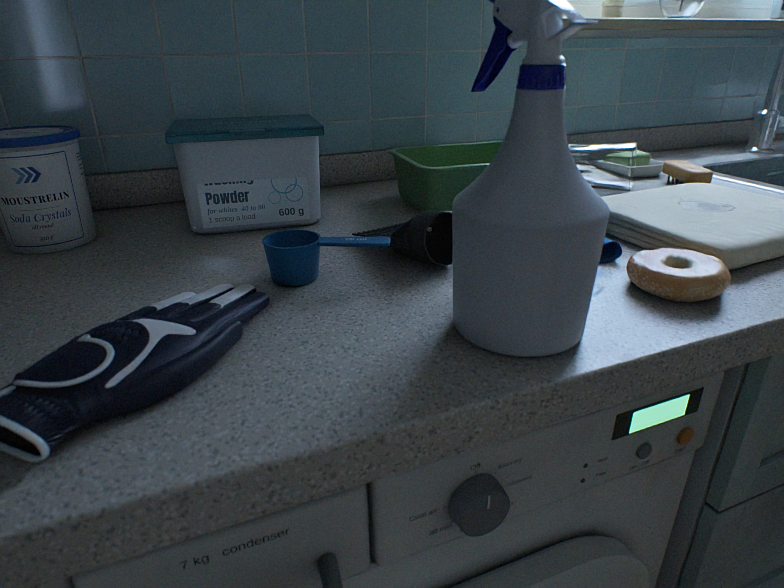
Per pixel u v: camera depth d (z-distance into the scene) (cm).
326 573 38.9
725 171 101.8
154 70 72.7
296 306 47.3
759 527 65.8
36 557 26.2
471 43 88.6
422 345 40.9
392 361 38.9
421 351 40.1
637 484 55.3
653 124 110.4
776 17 119.5
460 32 87.2
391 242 55.3
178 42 72.5
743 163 103.0
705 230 56.1
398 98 87.4
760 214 60.9
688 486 61.0
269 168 63.9
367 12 80.4
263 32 76.1
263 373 37.7
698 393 51.5
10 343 41.9
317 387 36.0
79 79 69.9
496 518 43.4
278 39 77.2
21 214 57.8
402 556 43.9
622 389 39.4
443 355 39.6
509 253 35.4
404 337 42.1
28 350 40.9
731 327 43.0
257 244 62.3
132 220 71.6
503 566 50.7
